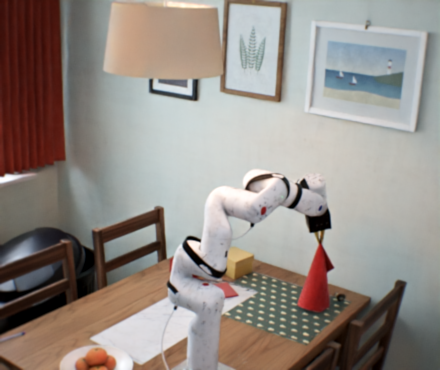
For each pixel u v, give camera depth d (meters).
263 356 2.134
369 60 2.381
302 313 2.428
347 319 2.414
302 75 2.568
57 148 3.459
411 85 2.310
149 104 3.076
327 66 2.487
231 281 2.658
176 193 3.100
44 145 3.380
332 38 2.448
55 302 2.969
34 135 3.270
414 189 2.399
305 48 2.534
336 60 2.459
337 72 2.468
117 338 2.186
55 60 3.309
